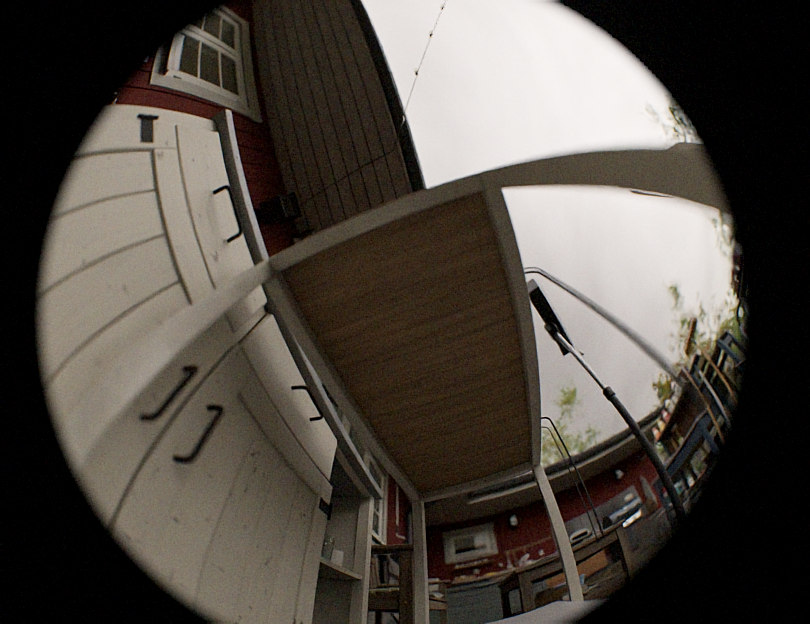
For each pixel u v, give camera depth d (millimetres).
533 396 542
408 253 448
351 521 782
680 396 1299
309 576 319
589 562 1838
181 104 629
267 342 499
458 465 693
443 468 698
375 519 2157
